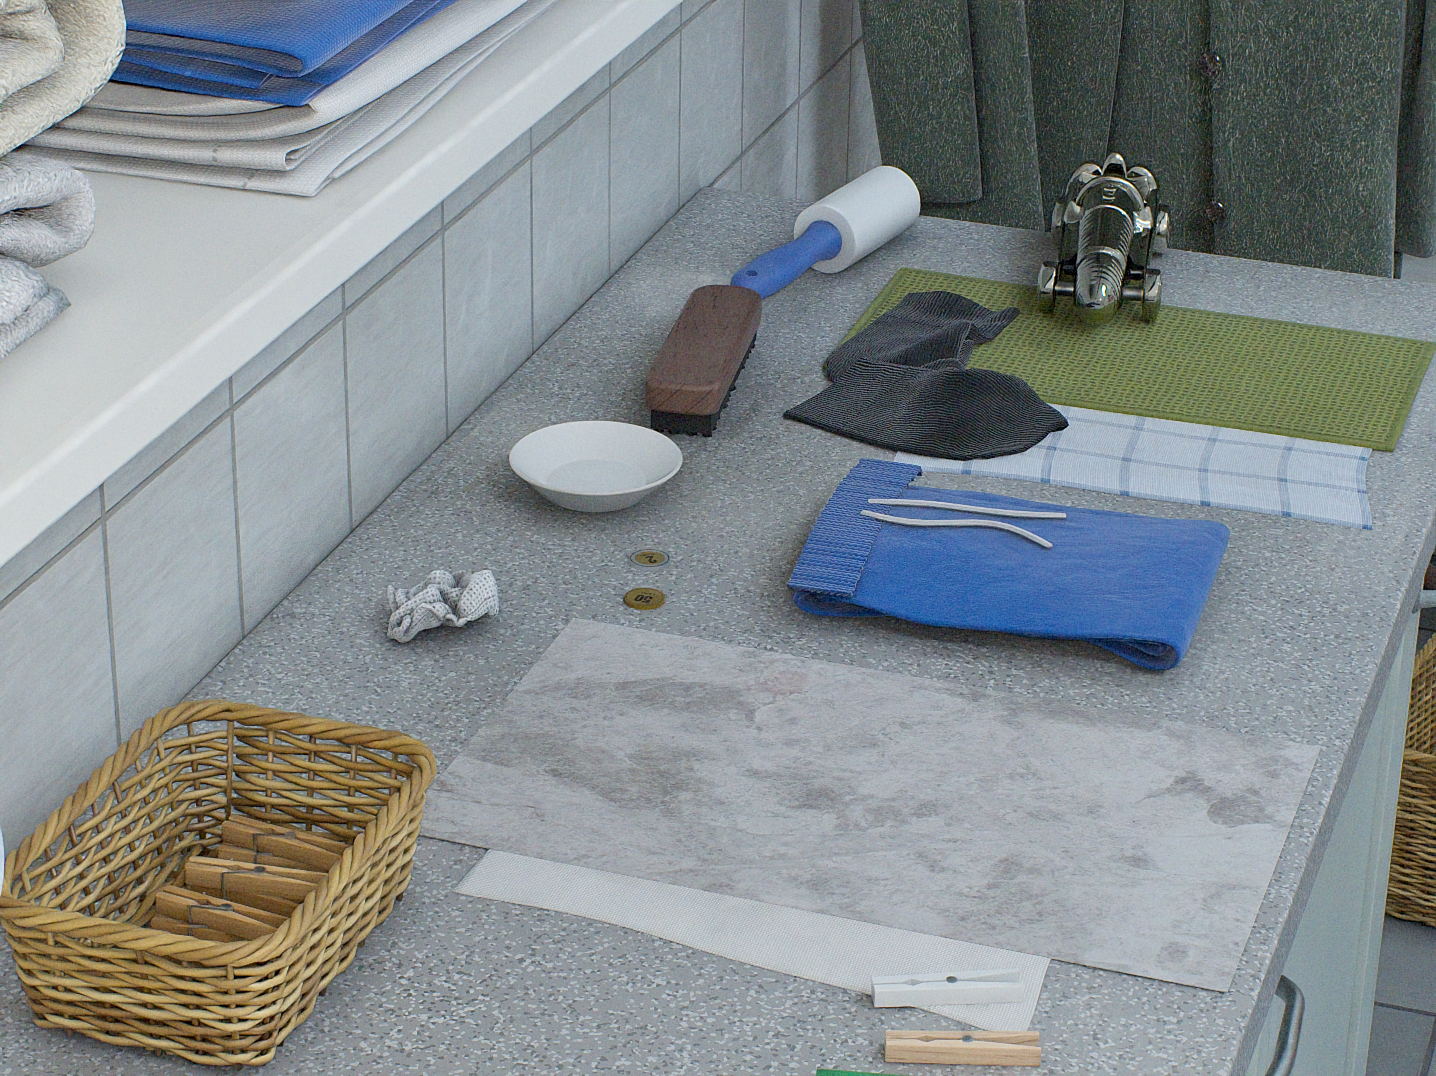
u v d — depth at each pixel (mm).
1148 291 2394
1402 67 2598
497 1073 1594
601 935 1701
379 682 1933
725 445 2228
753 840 1782
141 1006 1582
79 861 1663
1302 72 2623
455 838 1779
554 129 2339
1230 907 1731
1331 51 2597
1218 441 2245
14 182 1087
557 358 2353
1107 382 2323
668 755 1860
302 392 2010
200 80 1219
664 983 1664
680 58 2570
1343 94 2604
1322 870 2315
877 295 2465
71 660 1785
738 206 2623
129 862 1704
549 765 1848
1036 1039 1614
